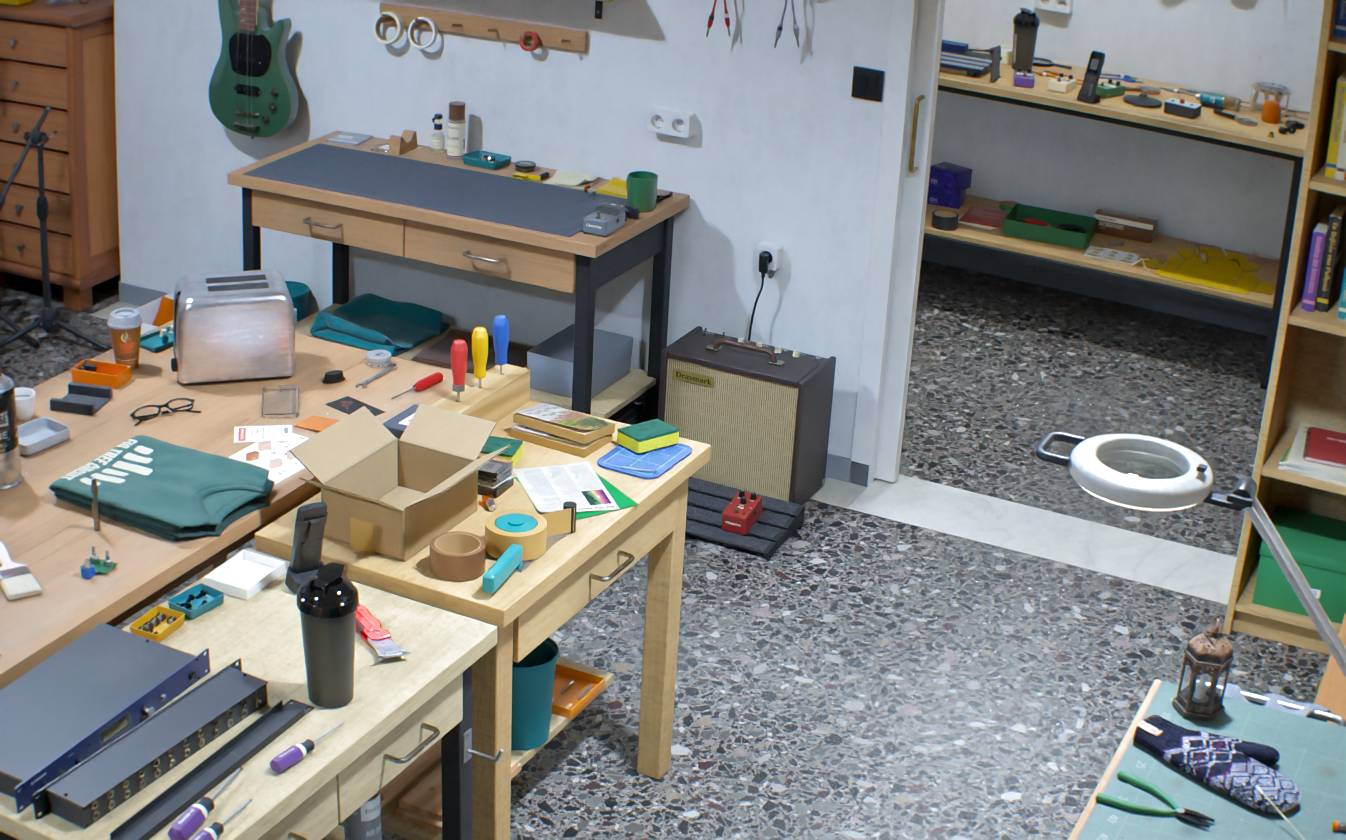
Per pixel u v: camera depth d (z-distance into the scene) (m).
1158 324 7.015
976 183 7.308
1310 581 4.796
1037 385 6.401
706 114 5.446
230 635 3.203
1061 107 6.437
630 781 4.201
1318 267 4.550
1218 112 6.415
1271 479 5.005
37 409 3.892
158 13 6.181
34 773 2.712
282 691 3.056
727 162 5.469
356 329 5.791
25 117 6.370
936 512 5.487
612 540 3.686
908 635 4.847
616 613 4.874
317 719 2.989
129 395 3.981
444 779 3.375
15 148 6.439
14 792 2.675
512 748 3.924
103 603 3.188
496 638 3.295
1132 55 6.859
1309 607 1.933
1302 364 4.900
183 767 2.839
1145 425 6.146
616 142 5.603
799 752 4.340
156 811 2.725
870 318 5.428
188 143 6.307
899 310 5.439
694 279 5.646
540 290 5.892
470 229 5.239
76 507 3.502
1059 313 7.051
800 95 5.300
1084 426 6.110
